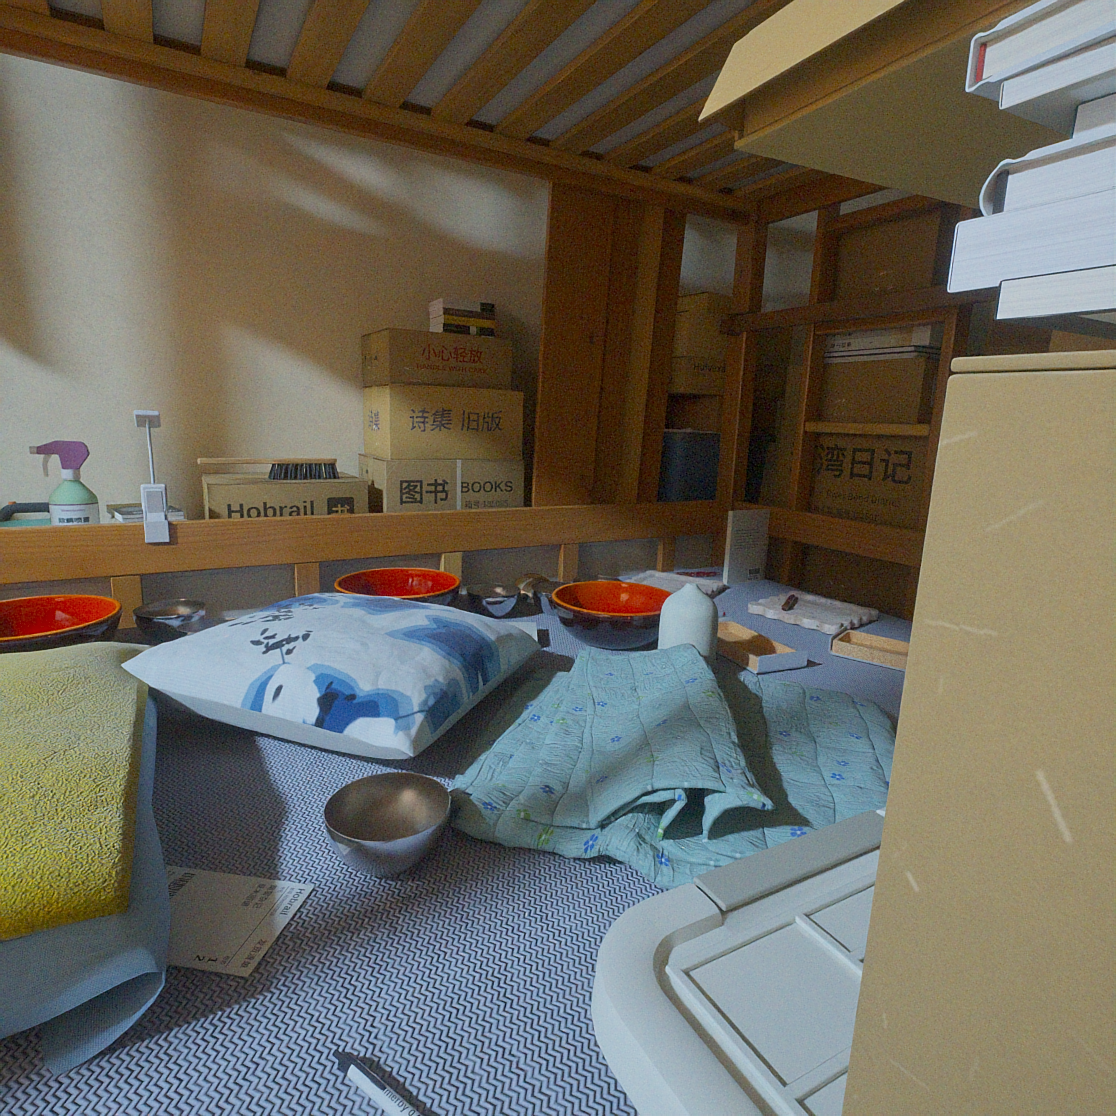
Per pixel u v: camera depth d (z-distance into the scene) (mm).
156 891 518
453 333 1774
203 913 582
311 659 846
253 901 599
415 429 1648
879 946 203
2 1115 414
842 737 858
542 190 1980
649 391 2017
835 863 386
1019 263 205
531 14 1062
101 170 1473
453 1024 487
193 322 1610
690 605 1117
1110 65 195
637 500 2098
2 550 1231
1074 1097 159
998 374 161
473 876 644
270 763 837
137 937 477
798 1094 254
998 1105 175
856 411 1857
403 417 1629
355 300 1781
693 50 1161
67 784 578
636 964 306
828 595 1975
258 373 1700
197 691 843
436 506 1706
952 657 176
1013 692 163
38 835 520
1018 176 218
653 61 1224
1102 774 148
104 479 1581
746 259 1961
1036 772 160
